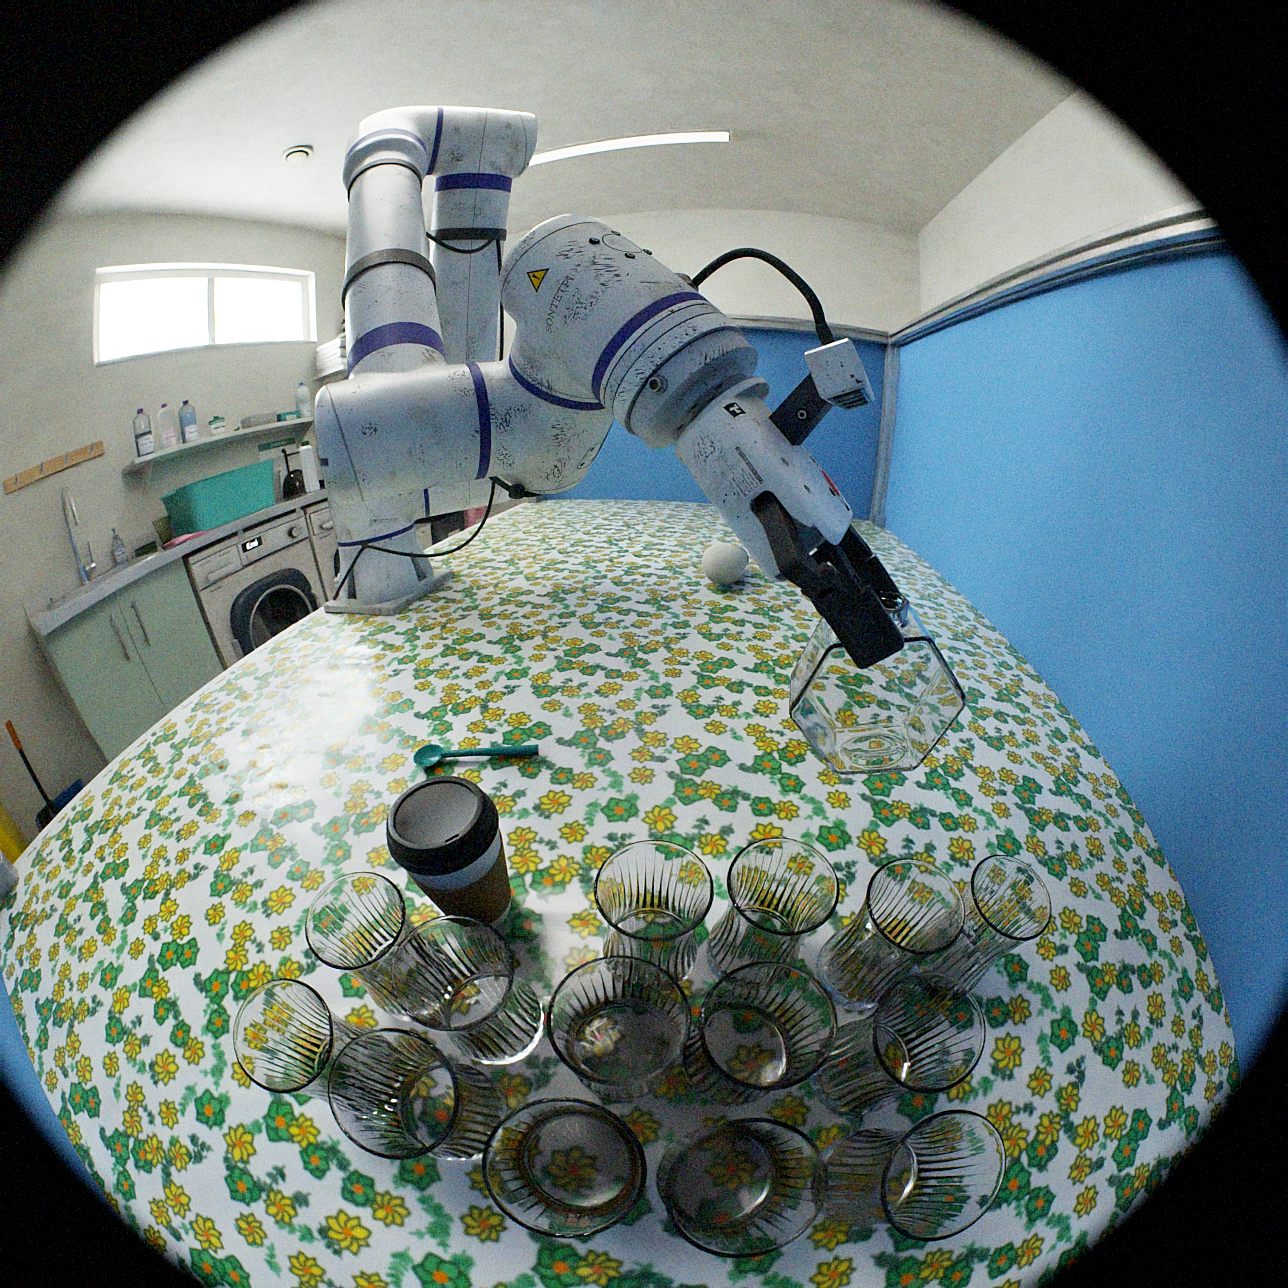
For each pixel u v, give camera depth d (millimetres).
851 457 1288
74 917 164
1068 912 208
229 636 1290
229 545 1222
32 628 672
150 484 1127
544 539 1099
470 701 493
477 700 494
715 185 1507
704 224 1886
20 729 620
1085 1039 120
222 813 322
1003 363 512
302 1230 62
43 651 714
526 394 281
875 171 1030
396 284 248
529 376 267
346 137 683
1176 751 219
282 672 560
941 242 1304
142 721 939
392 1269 60
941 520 882
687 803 360
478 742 431
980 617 687
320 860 296
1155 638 264
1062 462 415
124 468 943
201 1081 117
